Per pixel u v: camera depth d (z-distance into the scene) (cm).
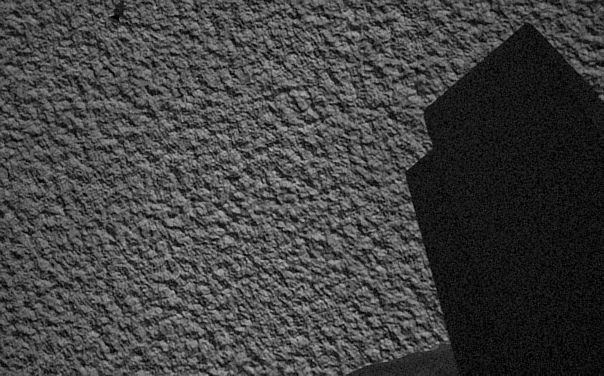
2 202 14.0
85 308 13.5
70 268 13.6
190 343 13.2
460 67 12.8
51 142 13.9
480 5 12.8
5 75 14.1
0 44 14.2
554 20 12.6
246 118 13.3
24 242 13.8
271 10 13.4
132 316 13.4
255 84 13.3
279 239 13.0
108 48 13.8
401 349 12.6
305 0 13.3
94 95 13.8
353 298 12.8
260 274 13.1
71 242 13.7
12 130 14.0
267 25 13.3
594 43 12.5
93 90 13.8
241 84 13.3
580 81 5.0
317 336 12.8
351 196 12.9
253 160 13.2
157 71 13.6
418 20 12.9
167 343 13.2
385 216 12.8
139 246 13.4
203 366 13.1
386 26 13.0
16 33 14.1
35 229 13.8
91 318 13.5
